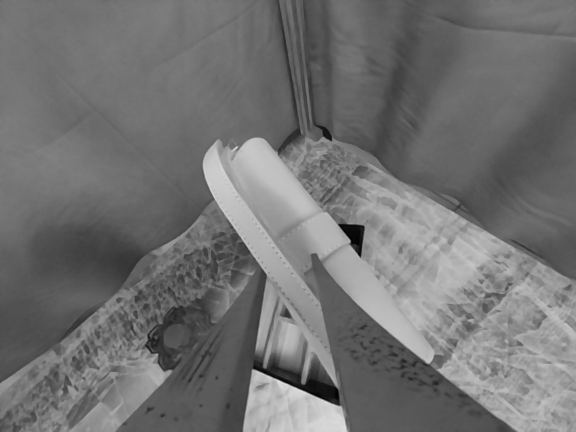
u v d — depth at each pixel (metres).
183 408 0.059
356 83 0.482
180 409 0.059
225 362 0.072
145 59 0.348
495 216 0.442
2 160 0.304
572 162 0.302
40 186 0.349
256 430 0.390
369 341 0.072
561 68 0.268
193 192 0.557
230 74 0.442
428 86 0.362
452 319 0.415
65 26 0.277
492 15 0.262
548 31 0.251
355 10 0.379
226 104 0.471
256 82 0.490
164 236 0.560
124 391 0.449
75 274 0.454
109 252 0.500
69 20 0.276
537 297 0.409
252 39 0.434
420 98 0.386
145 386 0.447
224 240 0.563
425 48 0.334
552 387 0.355
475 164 0.424
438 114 0.381
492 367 0.377
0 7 0.237
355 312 0.086
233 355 0.074
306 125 0.628
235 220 0.140
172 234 0.570
